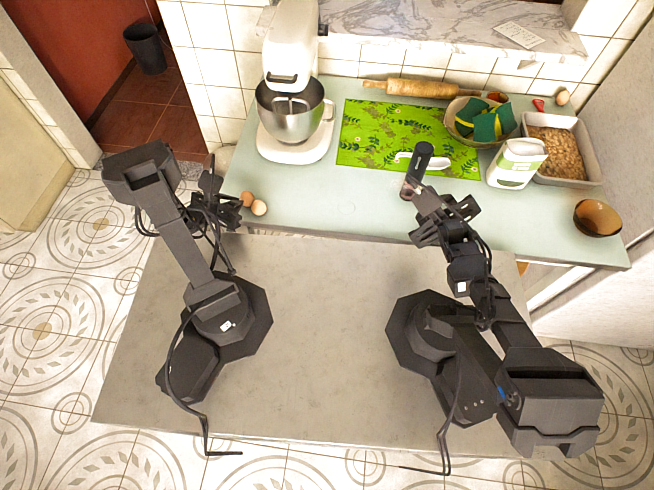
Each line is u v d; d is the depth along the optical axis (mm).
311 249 911
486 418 699
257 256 899
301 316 817
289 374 750
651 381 1488
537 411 370
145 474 1304
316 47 966
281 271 877
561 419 374
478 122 1066
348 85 1307
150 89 2498
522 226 982
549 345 1568
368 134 1169
